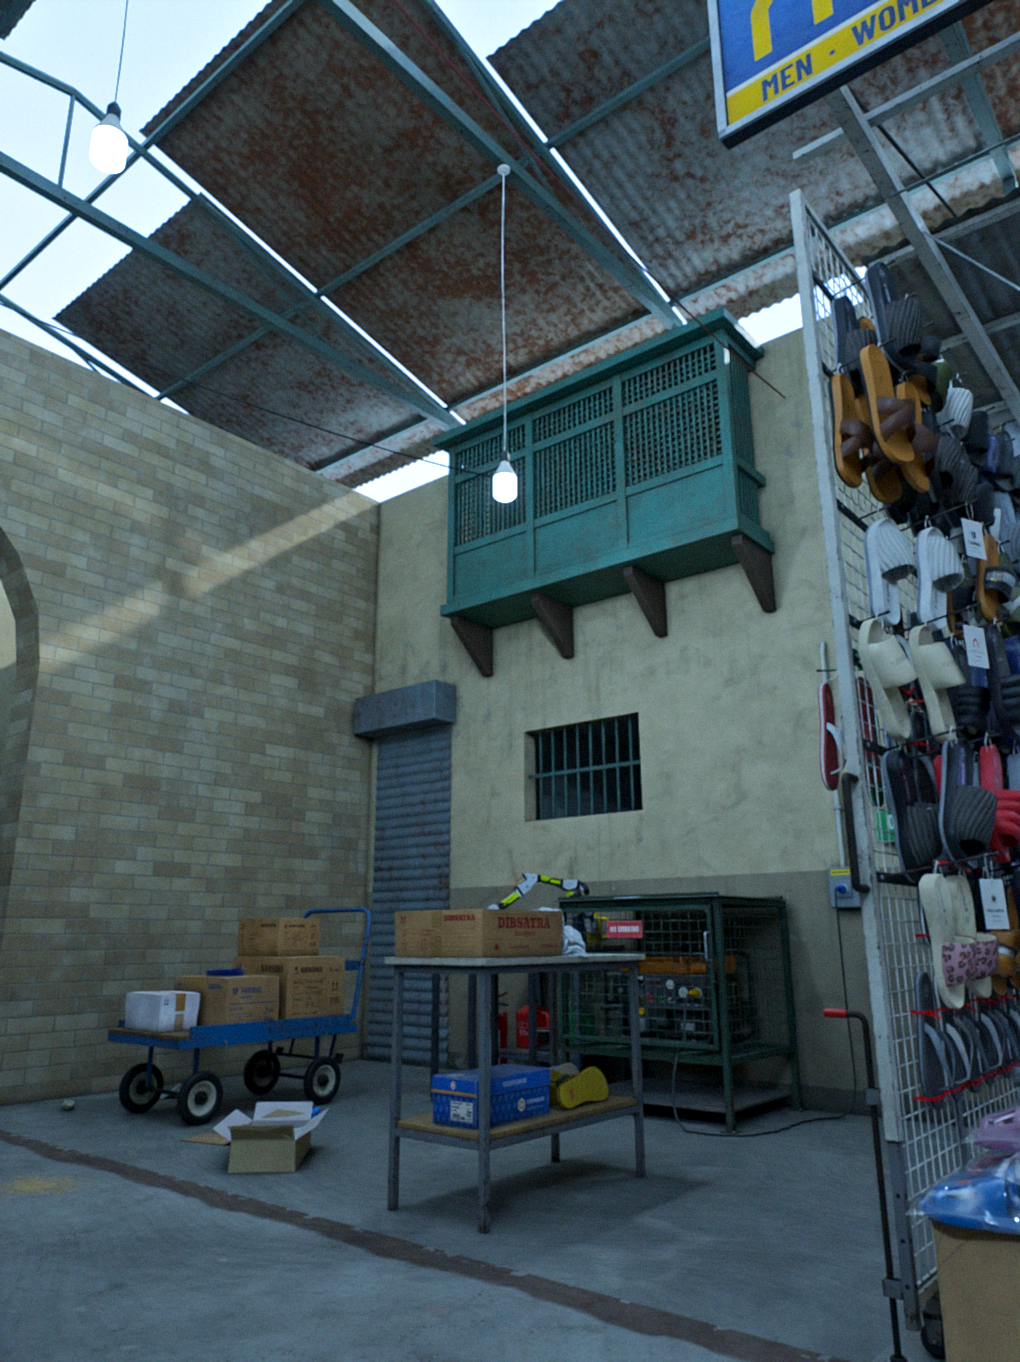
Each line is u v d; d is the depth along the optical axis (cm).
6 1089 490.7
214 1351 196.0
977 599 246.6
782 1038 467.6
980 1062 239.3
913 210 331.1
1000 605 258.6
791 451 549.1
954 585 241.7
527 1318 212.3
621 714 587.4
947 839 207.1
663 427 561.5
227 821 619.8
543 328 658.5
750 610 545.0
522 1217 289.1
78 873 538.9
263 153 564.0
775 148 519.3
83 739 554.8
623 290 619.5
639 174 544.2
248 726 645.4
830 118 500.2
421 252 614.4
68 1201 309.0
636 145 528.7
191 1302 222.6
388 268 629.1
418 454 804.8
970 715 234.4
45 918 520.6
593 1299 223.3
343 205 589.1
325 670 707.1
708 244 579.6
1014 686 230.4
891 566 229.9
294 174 573.1
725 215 559.6
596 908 477.2
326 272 640.3
